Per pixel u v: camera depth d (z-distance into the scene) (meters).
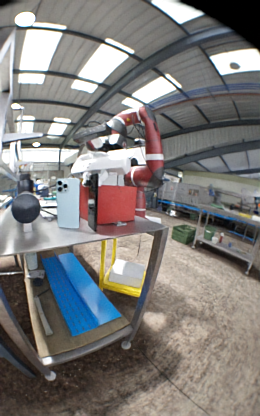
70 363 0.636
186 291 1.269
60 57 1.916
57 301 0.774
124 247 2.372
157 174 0.693
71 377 0.539
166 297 1.223
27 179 0.418
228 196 5.739
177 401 0.296
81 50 1.685
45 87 3.482
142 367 0.594
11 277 1.432
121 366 0.619
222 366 0.391
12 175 0.863
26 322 0.906
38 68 2.255
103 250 1.035
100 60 2.200
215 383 0.297
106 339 0.601
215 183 6.355
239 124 2.980
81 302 0.835
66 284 1.006
